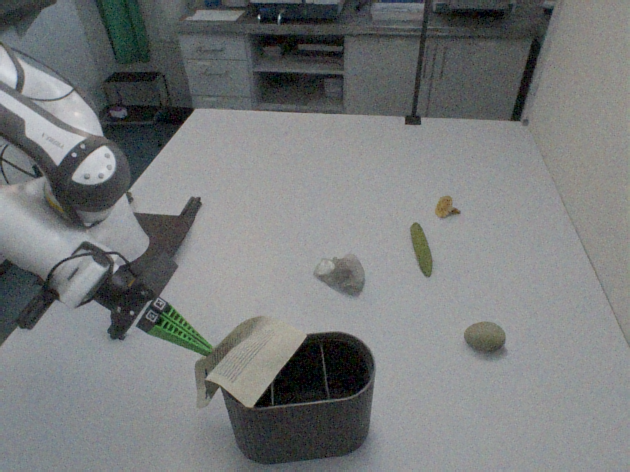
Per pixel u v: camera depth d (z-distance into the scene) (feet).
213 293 3.468
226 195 4.484
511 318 3.196
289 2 7.702
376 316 3.247
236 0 8.803
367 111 8.784
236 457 2.508
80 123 2.745
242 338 2.534
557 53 4.666
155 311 2.213
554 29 4.769
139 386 2.868
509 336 3.078
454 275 3.539
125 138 11.172
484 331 2.892
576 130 4.064
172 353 3.054
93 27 10.707
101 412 2.739
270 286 3.507
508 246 3.780
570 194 4.084
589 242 3.654
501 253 3.716
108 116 10.642
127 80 10.581
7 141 1.839
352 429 2.322
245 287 3.507
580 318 3.178
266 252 3.813
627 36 3.321
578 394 2.736
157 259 2.044
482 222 4.035
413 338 3.089
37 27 9.384
